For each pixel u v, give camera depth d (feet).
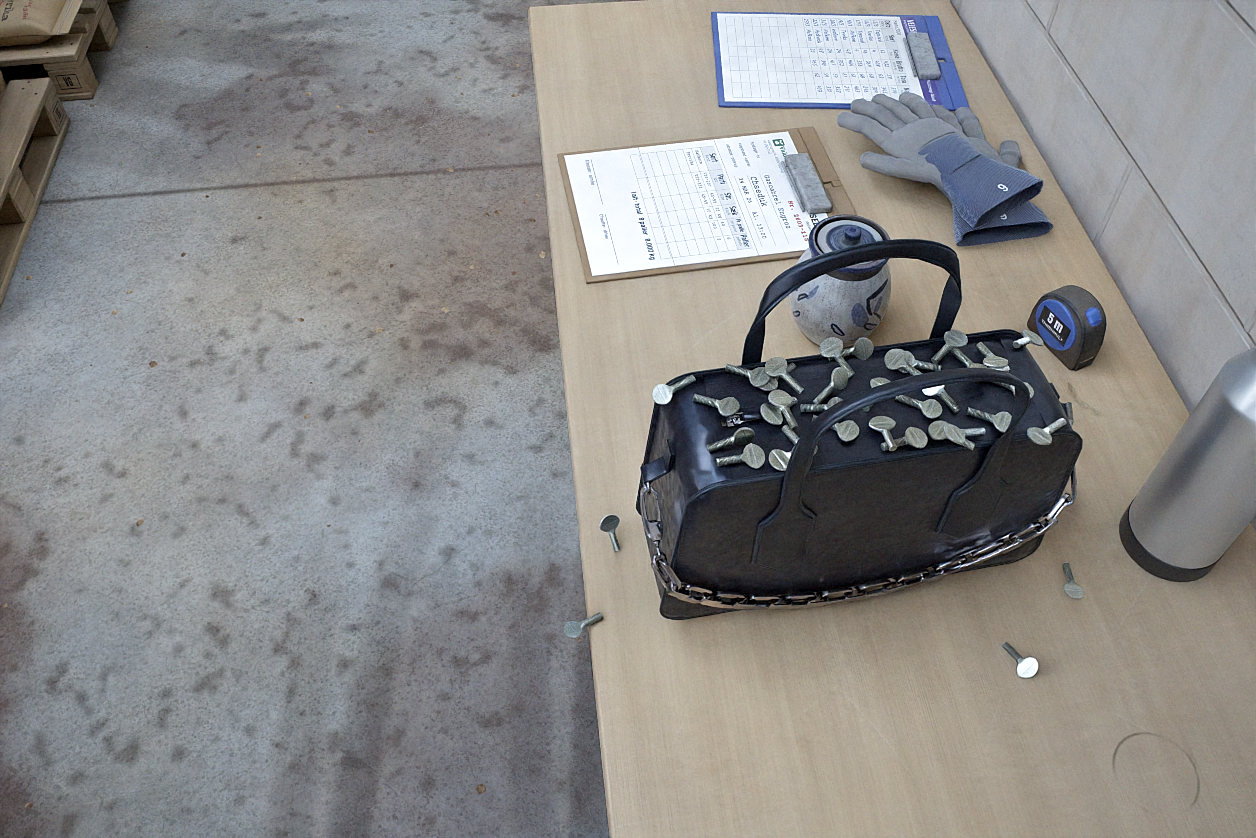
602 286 3.649
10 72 9.664
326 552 6.392
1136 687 2.718
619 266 3.690
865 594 2.806
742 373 2.538
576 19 4.740
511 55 9.798
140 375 7.285
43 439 6.925
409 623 6.094
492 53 9.819
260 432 6.972
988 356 2.552
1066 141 4.022
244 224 8.287
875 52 4.557
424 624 6.090
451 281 7.882
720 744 2.624
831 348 2.566
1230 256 3.107
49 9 9.049
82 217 8.345
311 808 5.413
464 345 7.473
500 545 6.431
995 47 4.552
